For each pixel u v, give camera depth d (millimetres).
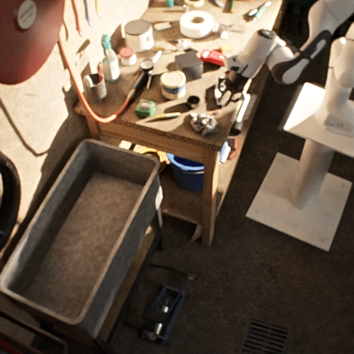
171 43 1980
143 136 1797
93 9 1648
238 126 2464
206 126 1614
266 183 2552
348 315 2066
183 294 2147
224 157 2100
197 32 1971
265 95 2994
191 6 2160
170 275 2257
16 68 1062
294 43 3341
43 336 1198
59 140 1753
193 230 2407
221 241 2360
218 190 2287
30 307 1527
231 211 2467
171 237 2387
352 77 1559
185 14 2030
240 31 2017
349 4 1300
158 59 1914
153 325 2100
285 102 2950
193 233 2396
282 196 2495
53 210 1734
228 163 2385
